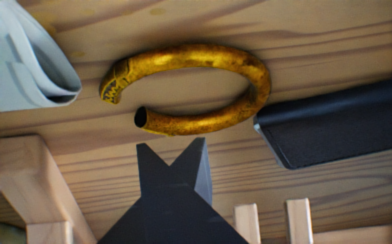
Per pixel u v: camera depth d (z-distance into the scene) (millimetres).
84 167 460
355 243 480
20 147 410
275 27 344
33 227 471
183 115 407
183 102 399
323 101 398
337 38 356
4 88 325
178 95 392
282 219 576
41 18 321
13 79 321
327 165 491
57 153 440
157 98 392
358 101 394
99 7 318
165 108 403
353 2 331
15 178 409
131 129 421
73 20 325
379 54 372
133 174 476
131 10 322
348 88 401
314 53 367
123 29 334
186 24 336
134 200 515
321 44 360
